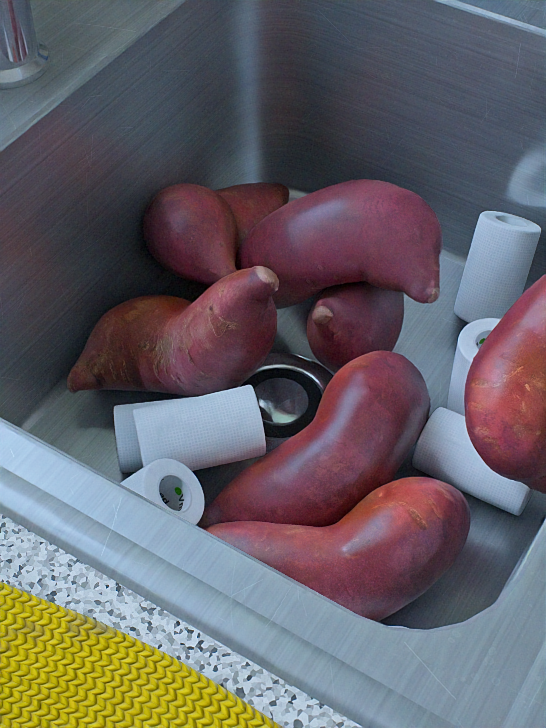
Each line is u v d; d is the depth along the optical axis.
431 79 0.769
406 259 0.690
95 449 0.737
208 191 0.746
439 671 0.422
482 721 0.409
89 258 0.743
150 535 0.460
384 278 0.698
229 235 0.735
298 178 0.896
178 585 0.443
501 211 0.808
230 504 0.671
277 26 0.803
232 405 0.660
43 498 0.470
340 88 0.817
